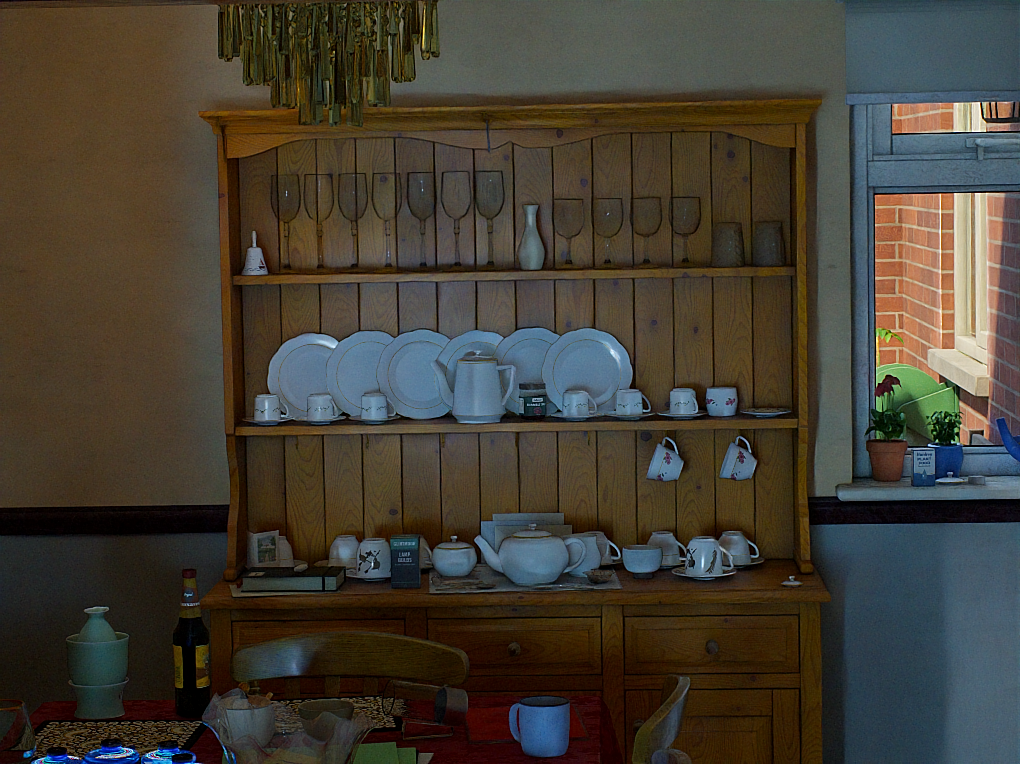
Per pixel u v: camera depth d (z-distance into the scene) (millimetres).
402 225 5999
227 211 5842
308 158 5996
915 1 5934
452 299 6008
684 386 6001
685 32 5975
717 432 6006
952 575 6045
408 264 6006
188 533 6110
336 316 6022
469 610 5632
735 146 5955
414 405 5997
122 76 6034
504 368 5879
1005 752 6071
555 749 4489
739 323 5985
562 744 4496
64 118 6047
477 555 6051
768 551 6023
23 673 6151
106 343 6083
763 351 5988
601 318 5997
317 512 6058
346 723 4601
